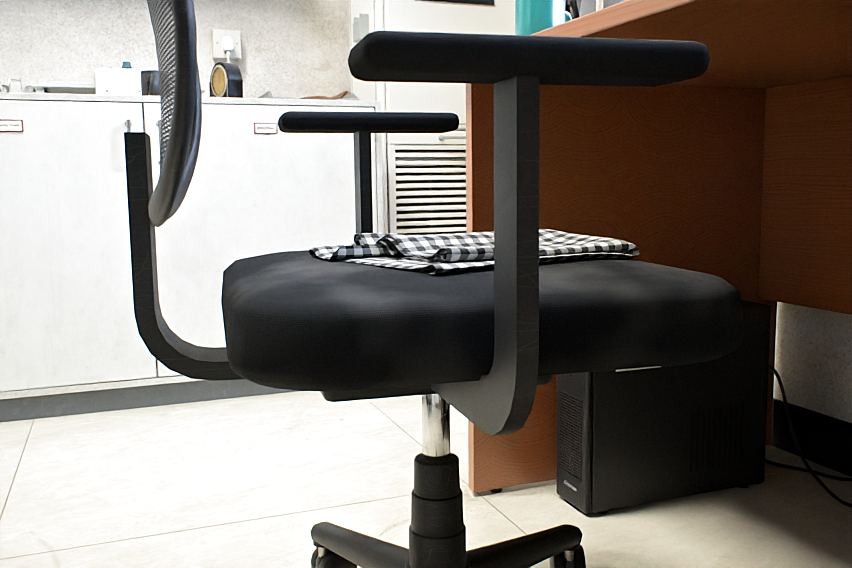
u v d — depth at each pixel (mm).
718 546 1247
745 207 1600
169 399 2088
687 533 1294
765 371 1460
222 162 2061
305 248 2160
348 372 586
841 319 1540
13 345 1934
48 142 1915
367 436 1810
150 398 2071
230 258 2093
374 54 488
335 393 745
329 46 2700
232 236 2089
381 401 2097
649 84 584
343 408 2036
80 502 1455
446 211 2586
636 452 1379
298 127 1041
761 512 1371
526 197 535
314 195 2153
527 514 1376
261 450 1724
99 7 2443
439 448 852
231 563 1213
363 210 1084
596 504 1361
